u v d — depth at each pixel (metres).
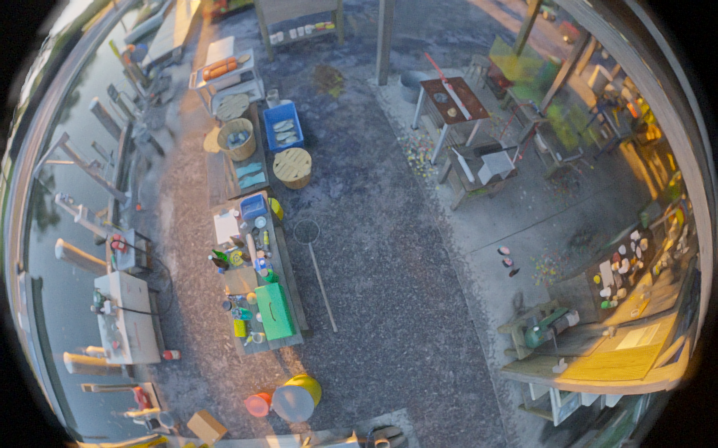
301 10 3.587
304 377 2.530
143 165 3.639
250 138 2.892
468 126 3.819
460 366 2.673
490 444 2.248
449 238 3.209
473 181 2.780
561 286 2.649
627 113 3.285
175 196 3.421
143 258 2.958
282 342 2.024
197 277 3.023
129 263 2.652
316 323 2.870
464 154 2.900
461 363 2.685
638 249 2.184
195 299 2.923
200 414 2.239
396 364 2.707
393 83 4.118
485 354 2.707
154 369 2.536
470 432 2.347
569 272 3.013
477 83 3.875
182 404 2.401
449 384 2.601
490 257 3.119
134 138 3.880
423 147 3.662
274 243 2.317
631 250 2.195
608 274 2.108
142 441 1.667
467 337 2.791
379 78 3.902
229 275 2.201
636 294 1.793
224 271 2.177
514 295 2.943
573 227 3.247
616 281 2.064
